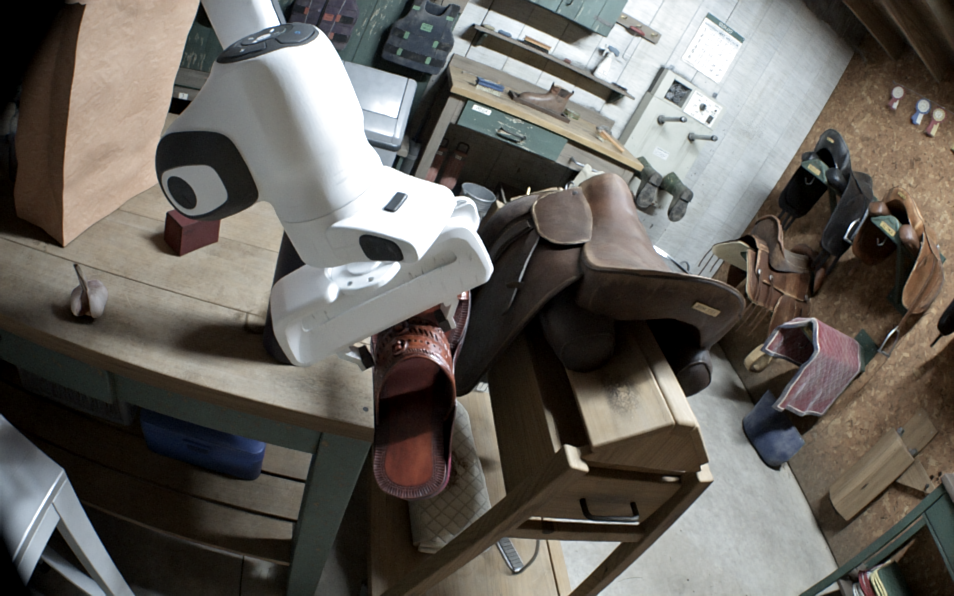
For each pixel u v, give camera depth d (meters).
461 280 0.445
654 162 2.753
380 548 1.055
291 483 1.018
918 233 1.575
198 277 0.589
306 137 0.277
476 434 1.493
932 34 1.569
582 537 0.808
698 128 2.637
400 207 0.338
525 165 2.778
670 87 2.483
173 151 0.274
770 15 2.266
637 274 0.668
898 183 2.112
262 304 0.615
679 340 0.820
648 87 2.549
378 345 0.488
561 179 2.870
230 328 0.557
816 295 2.602
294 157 0.283
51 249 0.464
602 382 0.727
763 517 2.040
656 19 2.281
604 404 0.696
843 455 2.168
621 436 0.651
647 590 1.479
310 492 0.700
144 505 0.773
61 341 0.400
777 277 2.418
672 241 3.260
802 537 2.037
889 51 2.031
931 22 1.460
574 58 2.399
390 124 1.721
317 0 1.855
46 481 0.302
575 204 0.944
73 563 0.704
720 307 0.681
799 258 2.498
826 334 1.993
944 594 1.301
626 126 2.695
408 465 0.467
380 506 1.146
